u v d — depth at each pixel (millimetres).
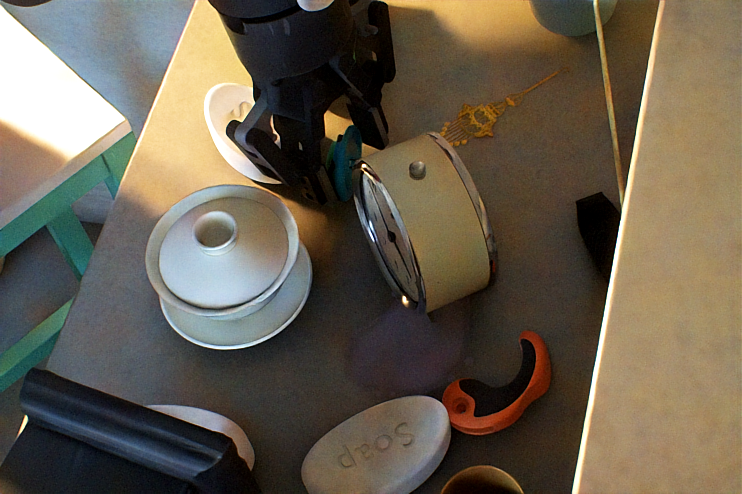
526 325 873
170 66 1031
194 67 1027
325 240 927
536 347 825
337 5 809
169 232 876
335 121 982
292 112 851
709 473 256
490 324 877
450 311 886
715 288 277
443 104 979
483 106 974
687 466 257
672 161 296
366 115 919
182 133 993
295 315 874
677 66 309
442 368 864
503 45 1002
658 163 296
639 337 273
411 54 1008
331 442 815
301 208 944
